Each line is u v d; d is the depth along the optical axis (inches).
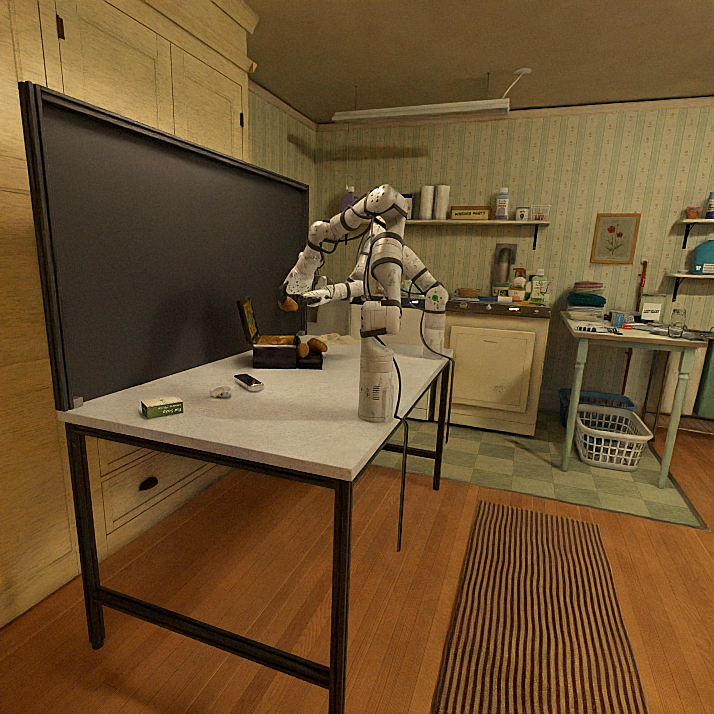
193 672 53.89
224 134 89.31
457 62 110.24
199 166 66.36
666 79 115.50
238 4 86.24
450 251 157.18
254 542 78.73
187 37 77.05
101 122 50.78
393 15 90.19
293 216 94.38
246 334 69.84
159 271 61.29
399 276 50.30
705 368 126.64
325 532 82.36
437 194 148.47
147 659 55.38
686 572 75.13
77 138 48.34
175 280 64.30
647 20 88.54
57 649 56.29
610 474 109.89
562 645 59.43
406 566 74.02
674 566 76.55
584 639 60.51
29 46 54.04
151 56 70.82
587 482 105.35
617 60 106.00
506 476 106.81
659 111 129.47
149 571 70.62
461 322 130.52
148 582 68.27
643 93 125.23
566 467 109.94
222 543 78.13
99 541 71.52
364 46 103.78
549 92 127.05
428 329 81.84
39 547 62.63
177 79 76.04
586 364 149.06
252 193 79.66
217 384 61.74
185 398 55.30
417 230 159.71
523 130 142.28
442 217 149.27
